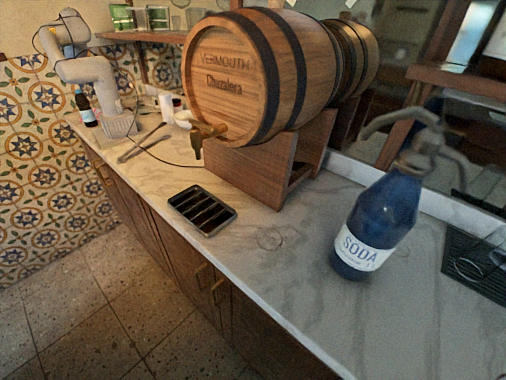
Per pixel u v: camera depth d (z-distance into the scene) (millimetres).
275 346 512
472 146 433
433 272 419
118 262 1384
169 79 1101
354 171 647
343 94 573
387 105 513
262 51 308
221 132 450
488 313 350
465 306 362
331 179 668
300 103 392
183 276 888
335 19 496
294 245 468
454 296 378
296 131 405
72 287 1233
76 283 1254
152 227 824
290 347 445
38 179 1099
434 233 503
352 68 527
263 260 437
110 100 753
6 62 801
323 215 543
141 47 1136
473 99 270
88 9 924
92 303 1169
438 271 421
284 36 333
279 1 386
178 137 864
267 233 493
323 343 322
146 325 1100
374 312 359
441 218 535
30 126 971
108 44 1058
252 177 546
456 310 357
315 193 611
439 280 405
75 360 949
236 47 343
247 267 423
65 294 1196
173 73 1052
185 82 453
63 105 1038
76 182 1264
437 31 377
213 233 475
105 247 1470
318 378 427
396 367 294
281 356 521
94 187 1365
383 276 413
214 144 590
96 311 1137
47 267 1322
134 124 822
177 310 1169
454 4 340
